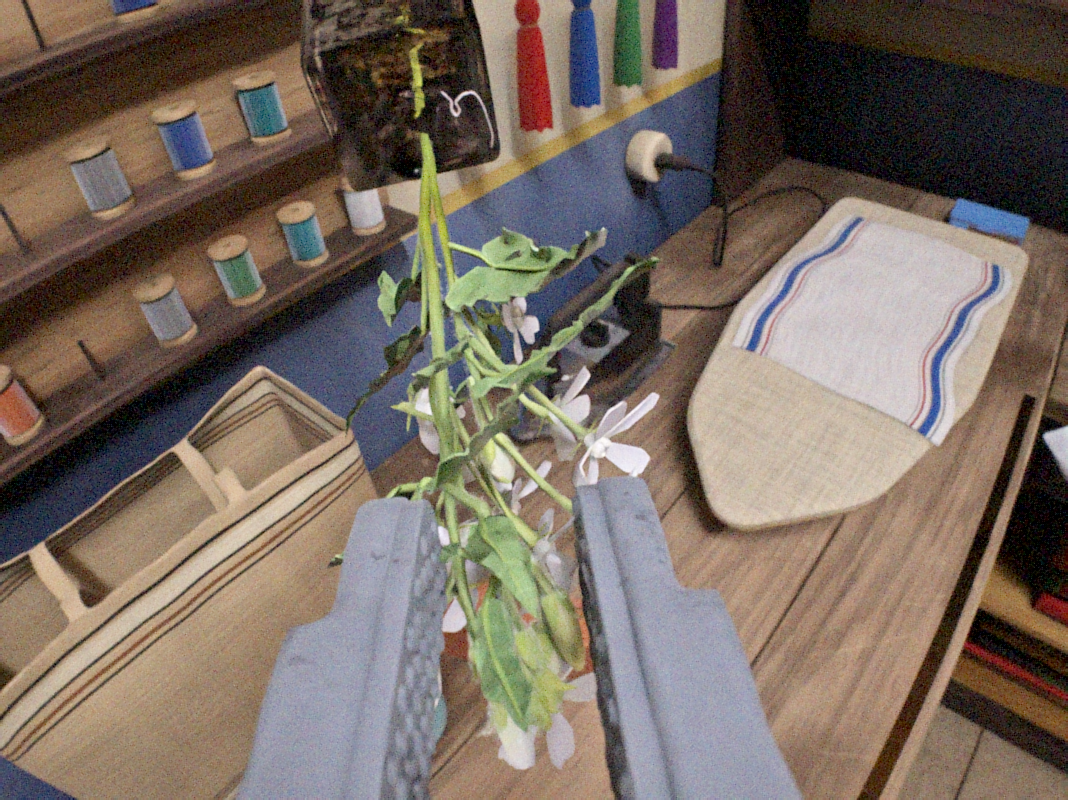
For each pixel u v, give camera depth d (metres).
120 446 0.498
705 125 1.025
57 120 0.360
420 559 0.085
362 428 0.710
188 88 0.415
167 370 0.438
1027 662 1.083
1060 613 0.923
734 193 1.140
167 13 0.344
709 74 0.971
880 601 0.559
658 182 0.983
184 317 0.446
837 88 1.146
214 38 0.413
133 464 0.513
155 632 0.357
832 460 0.598
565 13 0.685
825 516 0.573
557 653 0.114
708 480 0.598
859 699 0.496
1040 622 0.952
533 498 0.690
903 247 0.863
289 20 0.448
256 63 0.444
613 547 0.080
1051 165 0.960
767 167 1.212
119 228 0.375
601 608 0.071
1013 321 0.834
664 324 0.895
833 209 0.959
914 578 0.571
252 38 0.434
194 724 0.392
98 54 0.324
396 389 0.727
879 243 0.876
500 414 0.094
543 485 0.119
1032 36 0.876
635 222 0.978
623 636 0.067
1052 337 0.802
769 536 0.626
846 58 1.102
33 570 0.396
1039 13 0.643
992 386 0.745
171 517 0.476
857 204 0.966
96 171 0.360
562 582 0.123
